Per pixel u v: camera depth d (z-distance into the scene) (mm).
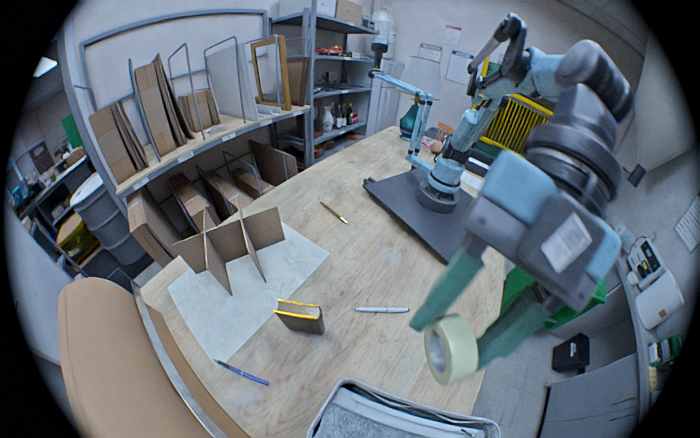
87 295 120
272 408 253
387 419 197
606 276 683
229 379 276
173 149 775
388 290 482
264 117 1140
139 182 598
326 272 505
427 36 1849
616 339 491
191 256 396
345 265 527
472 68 271
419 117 625
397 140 1228
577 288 59
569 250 50
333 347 368
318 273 501
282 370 316
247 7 883
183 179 1138
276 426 226
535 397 702
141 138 818
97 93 372
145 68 418
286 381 301
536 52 95
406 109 2702
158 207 1013
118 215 956
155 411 90
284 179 1737
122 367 100
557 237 54
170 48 656
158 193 1112
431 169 691
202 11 637
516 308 99
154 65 449
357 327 407
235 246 469
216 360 291
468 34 1556
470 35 1552
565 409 409
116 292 191
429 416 257
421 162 723
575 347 716
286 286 461
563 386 564
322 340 377
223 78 959
